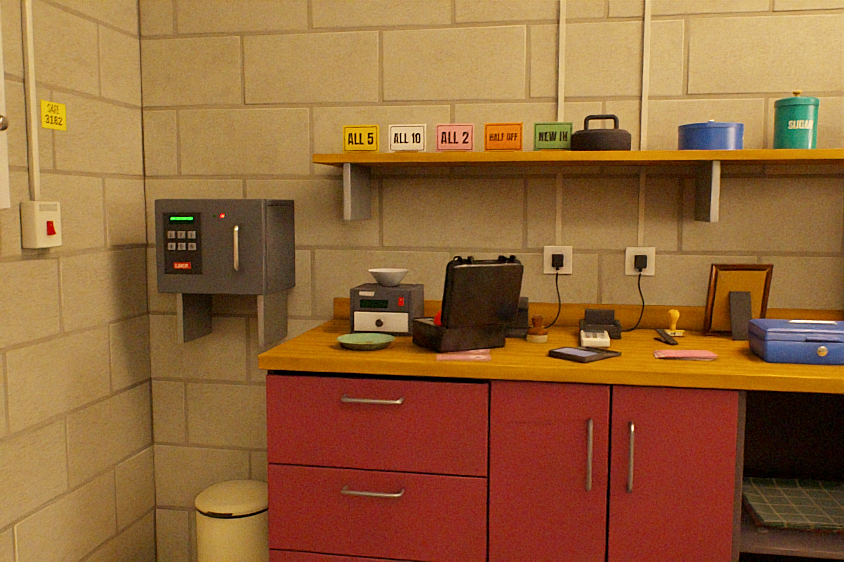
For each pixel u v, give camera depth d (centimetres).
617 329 207.8
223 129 245.3
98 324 228.8
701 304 224.8
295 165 242.3
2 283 188.7
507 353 187.7
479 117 230.8
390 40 233.2
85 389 222.9
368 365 179.9
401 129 222.7
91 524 226.9
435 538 182.7
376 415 182.3
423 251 237.9
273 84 240.9
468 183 233.3
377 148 224.1
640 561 174.6
